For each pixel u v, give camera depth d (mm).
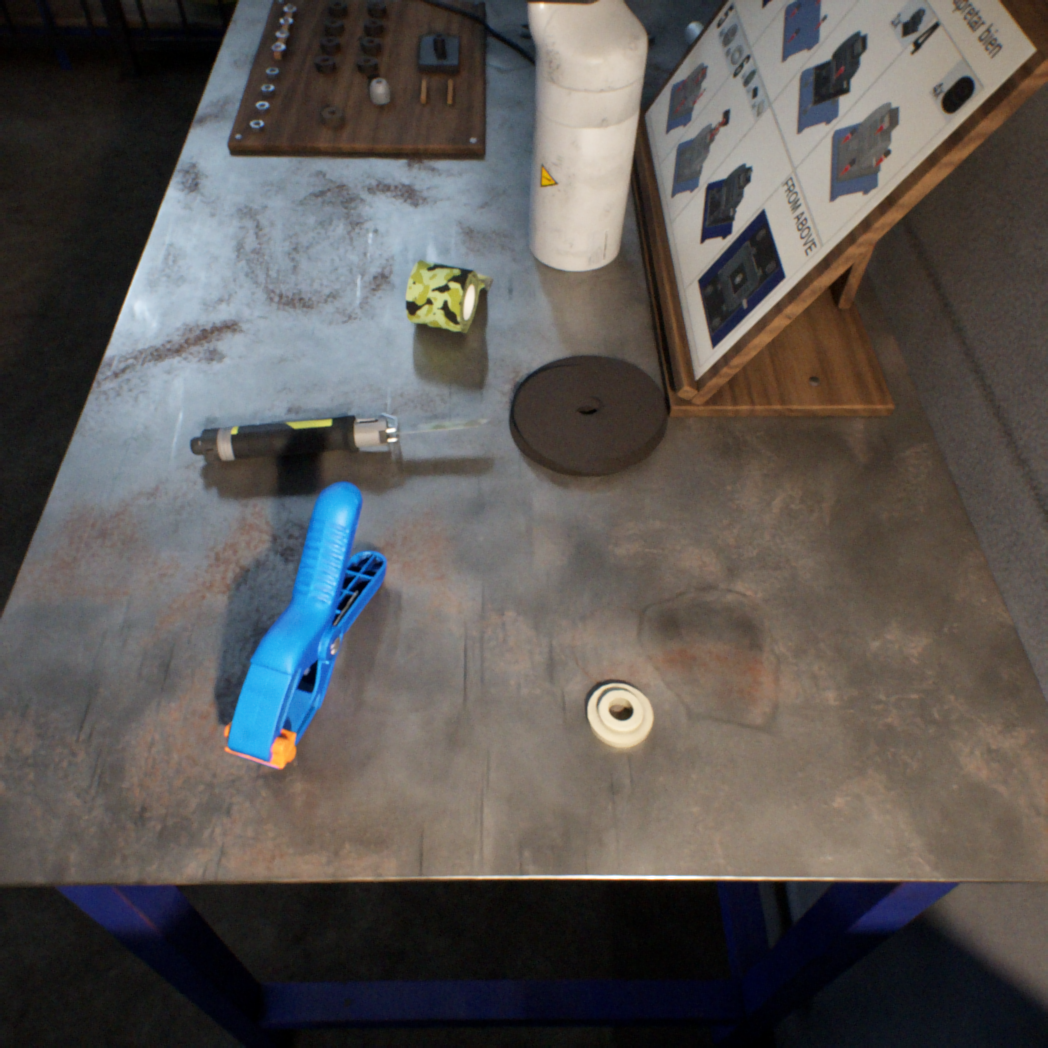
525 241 909
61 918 1254
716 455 733
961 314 709
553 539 678
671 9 1230
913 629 634
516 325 831
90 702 594
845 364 783
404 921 1253
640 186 949
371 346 810
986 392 673
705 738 581
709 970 1220
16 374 1910
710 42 918
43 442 1793
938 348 744
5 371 1915
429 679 605
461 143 1002
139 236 2211
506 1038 1170
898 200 604
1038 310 611
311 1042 1165
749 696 600
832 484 715
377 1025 1028
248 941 1237
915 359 784
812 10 770
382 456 729
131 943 742
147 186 2342
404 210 939
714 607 643
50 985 1204
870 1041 882
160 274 868
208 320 829
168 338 813
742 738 582
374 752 573
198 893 1274
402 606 640
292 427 710
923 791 563
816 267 657
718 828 546
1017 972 638
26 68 2708
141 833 542
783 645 624
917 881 532
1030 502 619
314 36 1151
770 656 619
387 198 952
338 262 884
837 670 613
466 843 539
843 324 815
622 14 748
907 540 682
